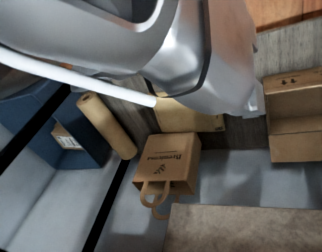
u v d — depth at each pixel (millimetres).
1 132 1224
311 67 668
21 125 1284
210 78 106
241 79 123
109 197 1056
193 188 866
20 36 64
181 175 829
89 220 1104
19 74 338
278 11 745
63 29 64
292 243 232
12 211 1235
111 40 73
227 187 949
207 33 97
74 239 1057
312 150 738
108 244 970
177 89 115
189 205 308
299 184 845
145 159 975
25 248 1132
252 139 947
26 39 65
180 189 915
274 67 694
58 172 1495
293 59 663
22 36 64
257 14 766
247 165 988
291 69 686
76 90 177
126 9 71
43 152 1396
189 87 110
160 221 954
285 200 823
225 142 1000
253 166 973
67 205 1238
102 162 1393
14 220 1239
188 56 97
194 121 887
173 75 105
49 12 58
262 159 981
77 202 1225
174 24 90
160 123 955
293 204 803
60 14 60
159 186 971
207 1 100
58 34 65
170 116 901
